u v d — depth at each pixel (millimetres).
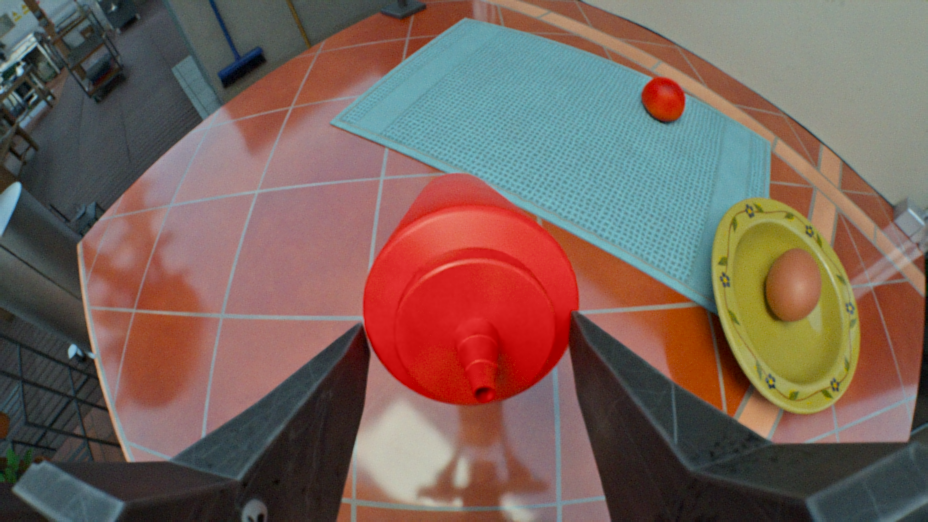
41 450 1003
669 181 355
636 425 57
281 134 443
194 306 335
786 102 402
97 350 318
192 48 1496
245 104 495
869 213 315
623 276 313
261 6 1527
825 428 213
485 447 259
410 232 90
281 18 1665
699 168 361
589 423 80
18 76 2718
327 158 410
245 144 445
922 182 257
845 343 209
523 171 372
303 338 311
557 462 248
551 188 360
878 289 264
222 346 312
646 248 321
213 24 1403
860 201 325
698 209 336
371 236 354
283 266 347
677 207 339
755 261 287
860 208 320
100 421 1093
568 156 378
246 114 480
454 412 274
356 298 325
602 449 72
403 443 265
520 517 231
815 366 223
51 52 4114
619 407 64
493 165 379
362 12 1999
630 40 502
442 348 86
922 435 596
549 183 363
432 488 247
